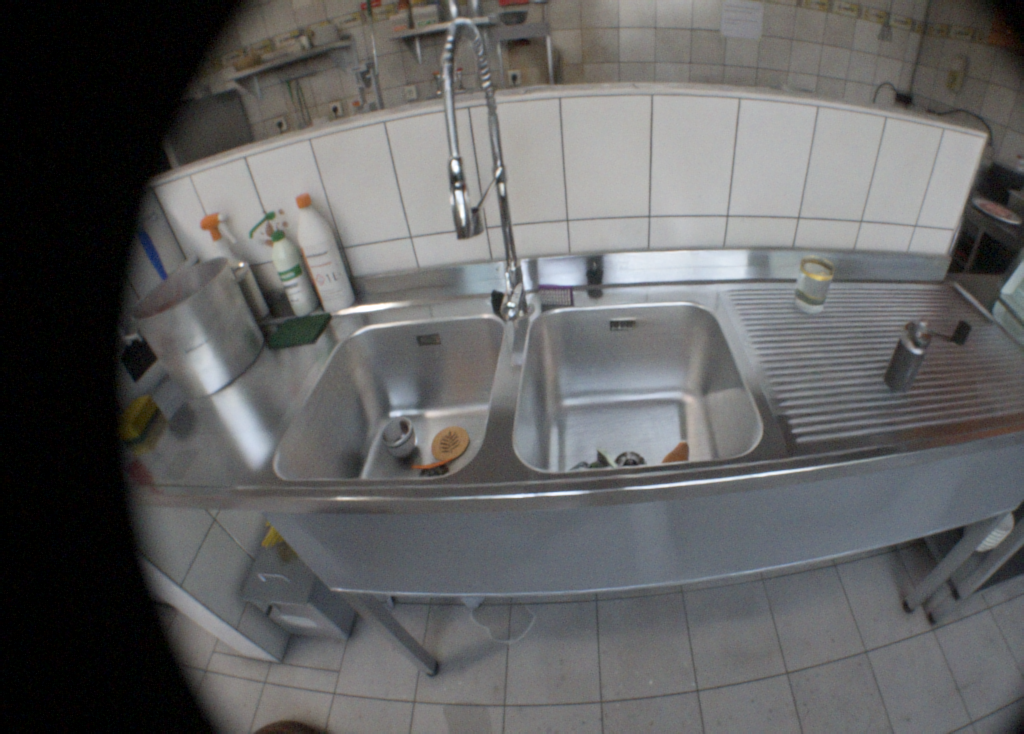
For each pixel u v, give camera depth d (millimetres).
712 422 945
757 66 2499
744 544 719
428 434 993
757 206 954
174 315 614
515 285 836
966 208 1644
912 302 941
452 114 441
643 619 1282
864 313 899
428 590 748
